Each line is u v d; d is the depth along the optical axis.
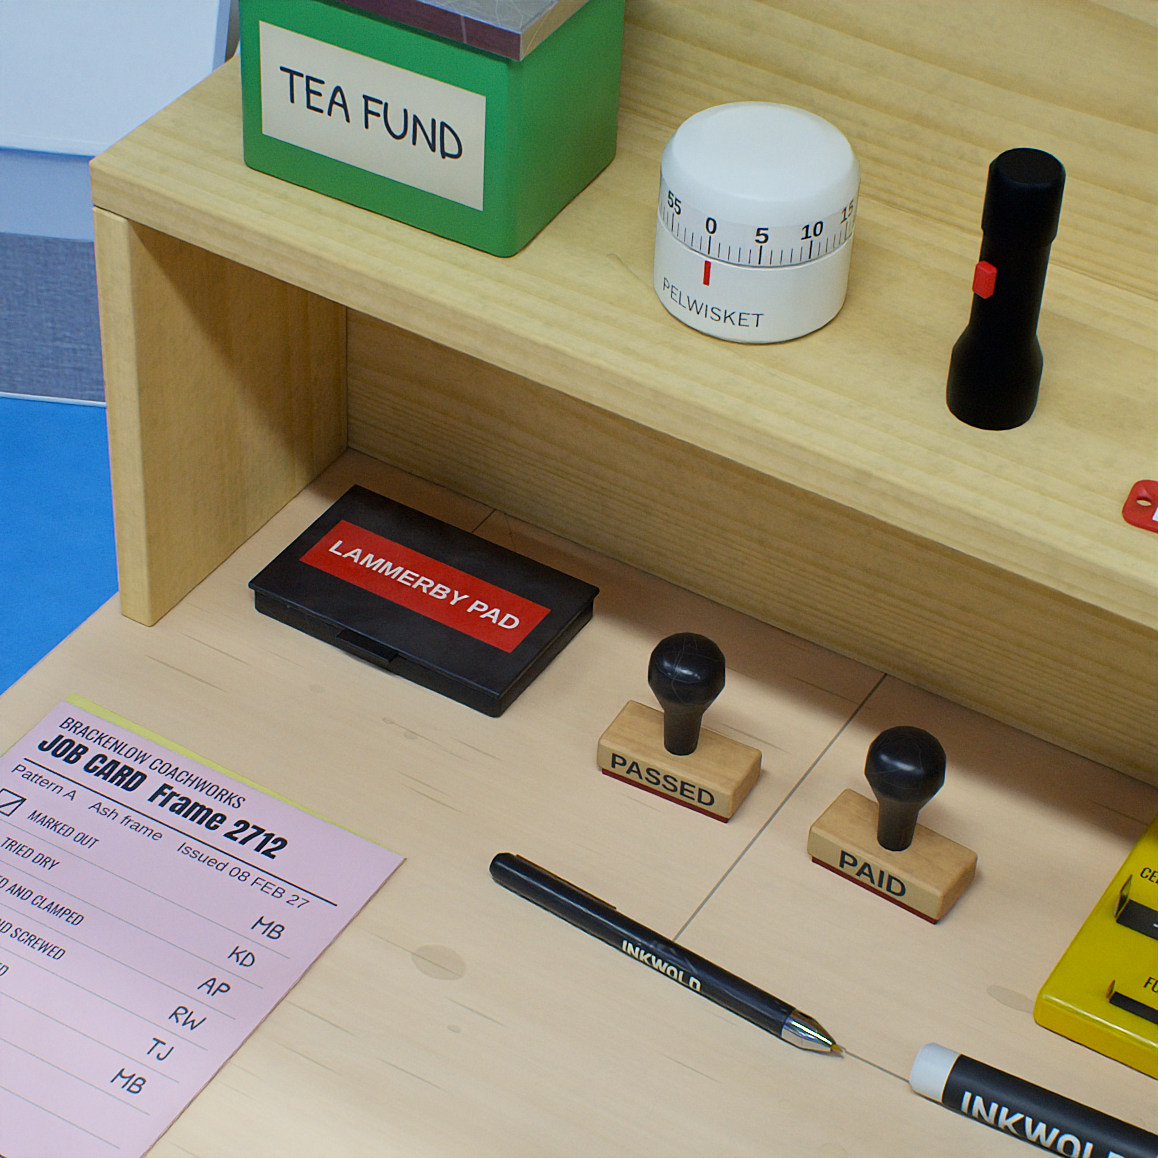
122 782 1.083
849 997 1.024
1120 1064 1.007
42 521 2.675
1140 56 0.941
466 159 0.970
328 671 1.135
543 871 1.048
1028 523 0.897
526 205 0.982
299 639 1.148
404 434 1.214
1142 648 1.072
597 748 1.092
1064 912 1.058
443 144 0.972
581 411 1.154
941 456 0.920
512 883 1.048
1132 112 0.954
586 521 1.186
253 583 1.149
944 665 1.127
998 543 0.903
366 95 0.976
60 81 2.603
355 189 1.002
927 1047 0.987
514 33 0.929
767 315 0.949
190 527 1.146
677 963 1.020
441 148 0.973
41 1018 0.999
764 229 0.928
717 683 1.056
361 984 1.019
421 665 1.124
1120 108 0.955
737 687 1.138
